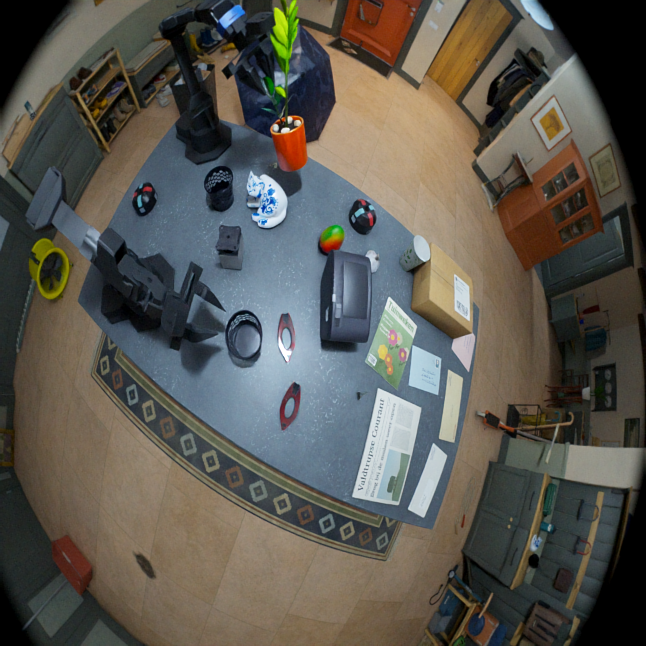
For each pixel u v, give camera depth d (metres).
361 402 0.630
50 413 0.934
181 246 0.581
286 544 1.256
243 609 1.129
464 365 0.725
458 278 0.628
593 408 1.331
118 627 0.759
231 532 1.202
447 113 2.308
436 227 1.775
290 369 0.604
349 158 1.665
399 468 0.624
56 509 0.816
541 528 0.799
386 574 1.343
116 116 1.138
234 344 0.572
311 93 1.234
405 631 1.299
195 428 1.234
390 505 0.614
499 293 1.930
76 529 0.869
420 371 0.677
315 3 1.581
